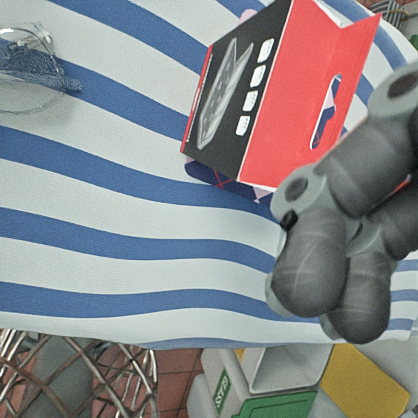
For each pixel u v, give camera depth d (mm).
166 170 255
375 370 990
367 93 342
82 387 665
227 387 1089
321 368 1148
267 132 140
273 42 136
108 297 261
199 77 248
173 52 233
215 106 191
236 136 151
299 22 132
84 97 213
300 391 1114
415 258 491
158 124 242
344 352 1093
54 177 217
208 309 317
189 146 227
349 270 53
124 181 242
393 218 56
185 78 243
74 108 212
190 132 233
